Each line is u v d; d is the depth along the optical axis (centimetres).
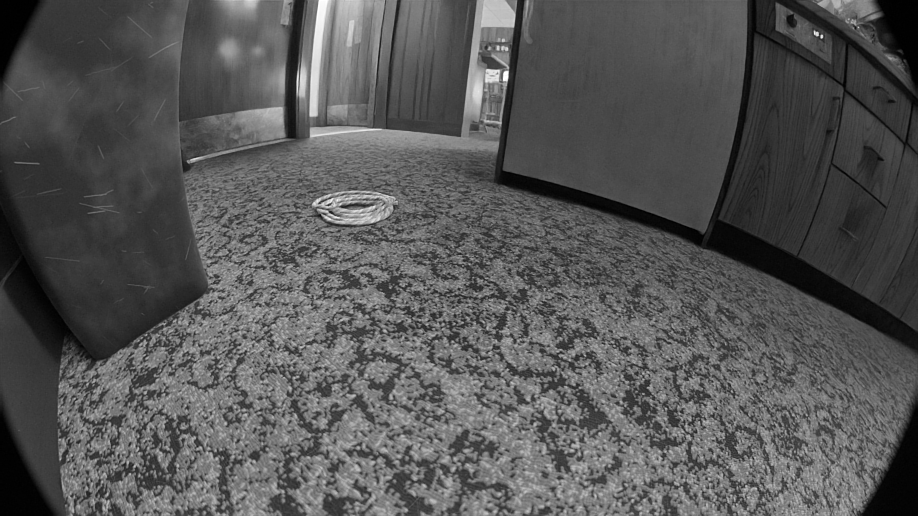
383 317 27.7
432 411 18.6
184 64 79.7
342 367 21.0
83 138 6.4
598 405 19.3
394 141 165.1
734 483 8.7
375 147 136.0
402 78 232.3
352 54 244.3
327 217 47.1
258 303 25.7
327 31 242.5
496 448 16.1
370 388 19.7
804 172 31.8
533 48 61.8
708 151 49.6
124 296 13.3
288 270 32.3
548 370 23.2
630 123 58.6
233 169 84.7
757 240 52.4
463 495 12.6
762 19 22.8
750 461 9.7
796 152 31.9
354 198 57.9
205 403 13.4
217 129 120.0
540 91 66.6
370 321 26.8
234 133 133.0
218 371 16.6
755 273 48.7
